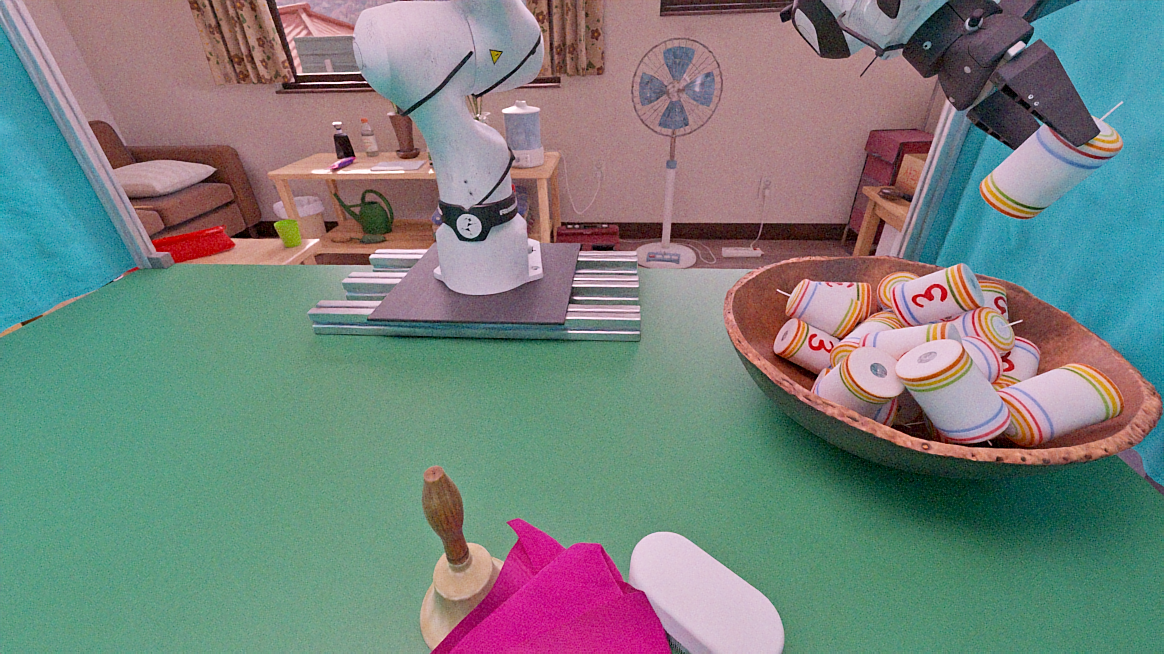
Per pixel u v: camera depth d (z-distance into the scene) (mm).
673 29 2328
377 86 580
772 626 323
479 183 673
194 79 2660
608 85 2484
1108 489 463
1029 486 469
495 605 358
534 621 351
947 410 372
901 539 425
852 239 2789
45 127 836
